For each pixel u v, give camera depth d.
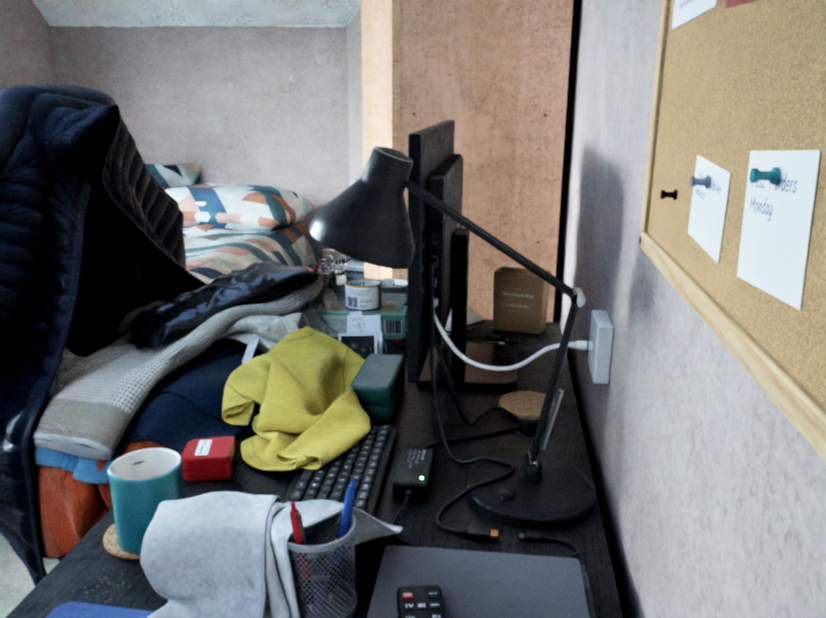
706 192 0.535
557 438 1.156
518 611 0.735
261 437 1.128
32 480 1.196
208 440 1.059
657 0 0.825
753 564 0.447
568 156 1.962
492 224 1.913
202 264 2.663
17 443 1.188
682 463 0.625
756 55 0.444
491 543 0.883
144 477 0.895
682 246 0.605
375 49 1.990
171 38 3.907
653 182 0.737
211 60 3.911
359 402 1.199
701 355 0.579
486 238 0.895
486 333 1.667
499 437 1.157
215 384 1.194
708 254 0.527
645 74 0.877
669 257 0.638
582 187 1.557
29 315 1.290
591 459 1.224
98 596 0.787
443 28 1.801
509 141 1.852
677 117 0.644
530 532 0.895
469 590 0.765
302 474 1.004
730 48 0.497
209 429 1.161
